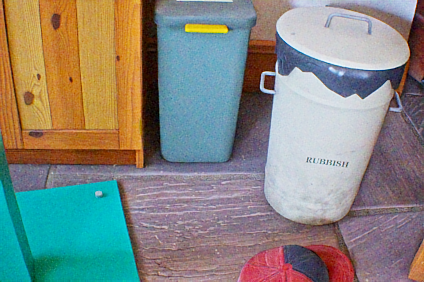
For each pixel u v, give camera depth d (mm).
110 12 1010
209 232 1127
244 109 1542
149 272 1020
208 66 1138
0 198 762
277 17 1493
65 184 1216
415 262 1007
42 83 1094
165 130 1251
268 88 1622
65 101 1129
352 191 1127
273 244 1109
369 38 936
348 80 899
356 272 1054
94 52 1062
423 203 1246
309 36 934
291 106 1008
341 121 967
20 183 1203
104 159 1276
